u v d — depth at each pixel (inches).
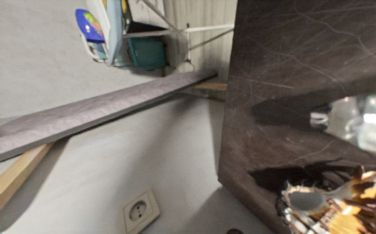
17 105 43.61
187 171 13.24
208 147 17.11
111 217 9.58
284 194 4.74
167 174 13.07
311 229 3.40
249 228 8.25
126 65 60.85
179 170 13.47
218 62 39.12
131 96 25.81
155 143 19.26
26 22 39.57
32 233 9.14
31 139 17.64
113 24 13.47
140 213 9.61
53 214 10.26
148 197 10.47
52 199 11.56
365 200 3.07
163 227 8.65
